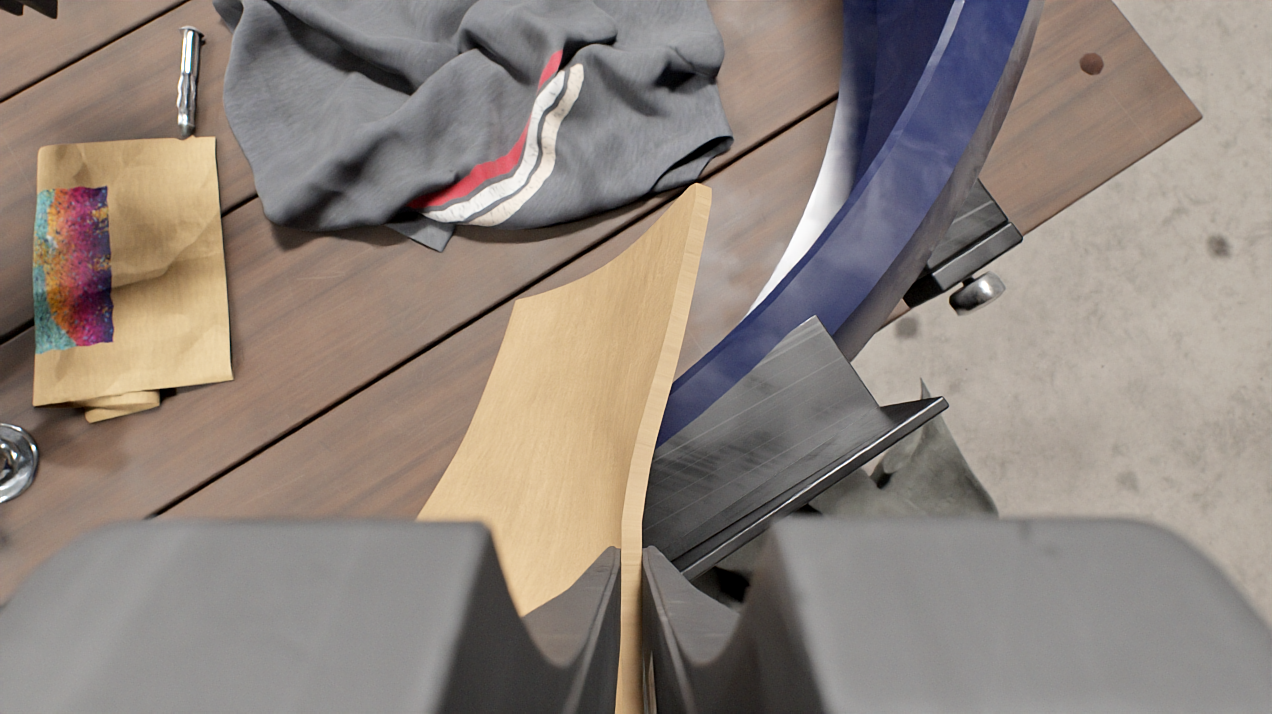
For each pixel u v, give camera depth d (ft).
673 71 1.486
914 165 0.801
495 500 0.697
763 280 1.471
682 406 0.756
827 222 1.476
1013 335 4.147
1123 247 4.236
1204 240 4.250
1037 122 1.532
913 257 0.823
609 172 1.441
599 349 0.669
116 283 1.396
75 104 1.502
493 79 1.445
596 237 1.479
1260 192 4.300
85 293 1.381
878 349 4.122
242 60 1.448
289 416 1.415
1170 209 4.275
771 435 0.755
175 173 1.459
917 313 4.157
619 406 0.571
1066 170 1.517
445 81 1.396
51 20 1.529
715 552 0.587
